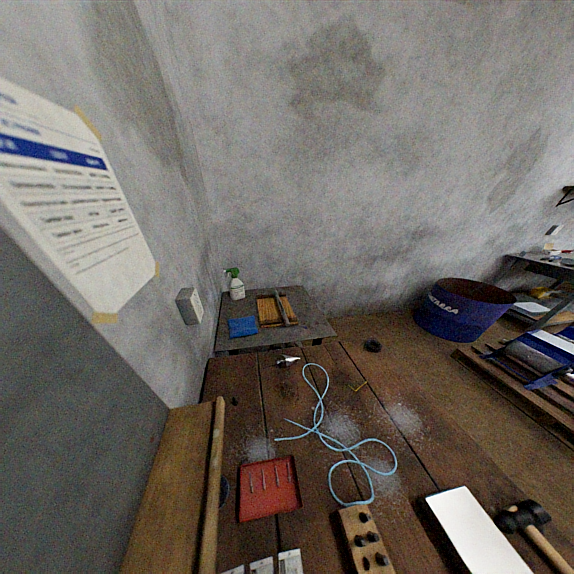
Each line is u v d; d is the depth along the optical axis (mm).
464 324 1726
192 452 289
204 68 887
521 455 1060
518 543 346
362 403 575
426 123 1184
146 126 457
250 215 1334
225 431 508
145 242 387
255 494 401
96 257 255
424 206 1536
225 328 997
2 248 135
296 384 632
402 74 1024
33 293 151
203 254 911
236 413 549
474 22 954
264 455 461
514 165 1460
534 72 1124
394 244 1718
